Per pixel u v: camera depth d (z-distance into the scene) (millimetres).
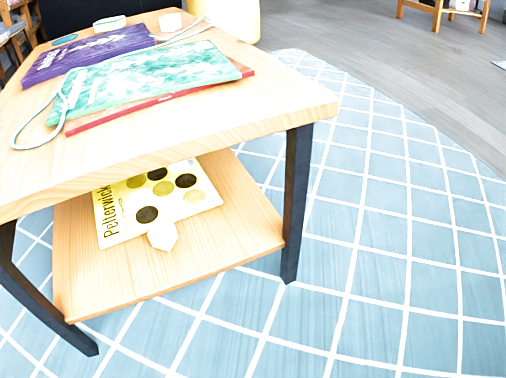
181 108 368
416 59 1763
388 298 612
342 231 762
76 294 498
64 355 533
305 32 2184
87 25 3015
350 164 957
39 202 281
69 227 622
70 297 493
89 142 327
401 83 1448
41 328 576
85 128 348
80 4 2818
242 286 665
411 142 1038
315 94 379
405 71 1583
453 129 1115
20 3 2147
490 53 2117
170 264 548
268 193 878
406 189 859
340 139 1062
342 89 1369
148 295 504
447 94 1369
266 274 685
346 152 1004
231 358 544
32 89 503
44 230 806
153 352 553
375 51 1845
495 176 879
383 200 832
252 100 372
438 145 1021
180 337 579
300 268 691
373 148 1016
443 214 775
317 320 593
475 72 1668
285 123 360
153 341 571
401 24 2591
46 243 768
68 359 527
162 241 547
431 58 1805
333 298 627
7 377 471
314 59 1684
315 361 528
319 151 1014
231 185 698
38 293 400
